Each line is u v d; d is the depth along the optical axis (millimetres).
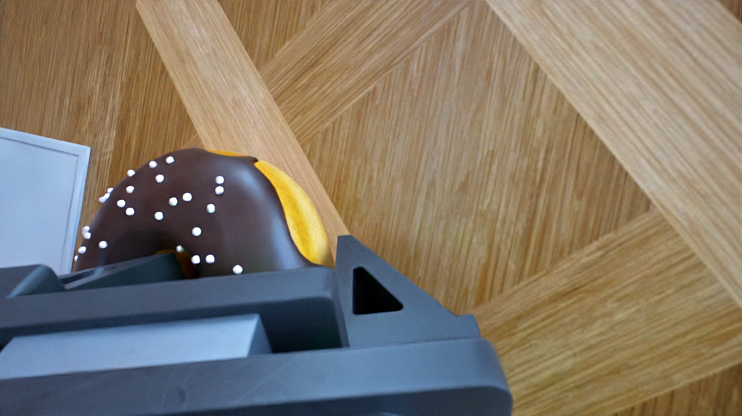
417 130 128
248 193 112
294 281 65
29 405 50
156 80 182
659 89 101
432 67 127
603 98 106
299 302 62
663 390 98
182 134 173
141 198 121
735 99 95
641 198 102
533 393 111
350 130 138
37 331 64
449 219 122
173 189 117
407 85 130
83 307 65
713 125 96
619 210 104
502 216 116
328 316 64
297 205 119
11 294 70
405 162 129
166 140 178
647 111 102
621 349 102
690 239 97
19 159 226
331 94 142
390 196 131
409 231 128
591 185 107
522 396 112
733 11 95
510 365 113
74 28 211
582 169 108
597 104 107
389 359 51
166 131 178
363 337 85
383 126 133
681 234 98
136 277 103
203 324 62
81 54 207
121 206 124
